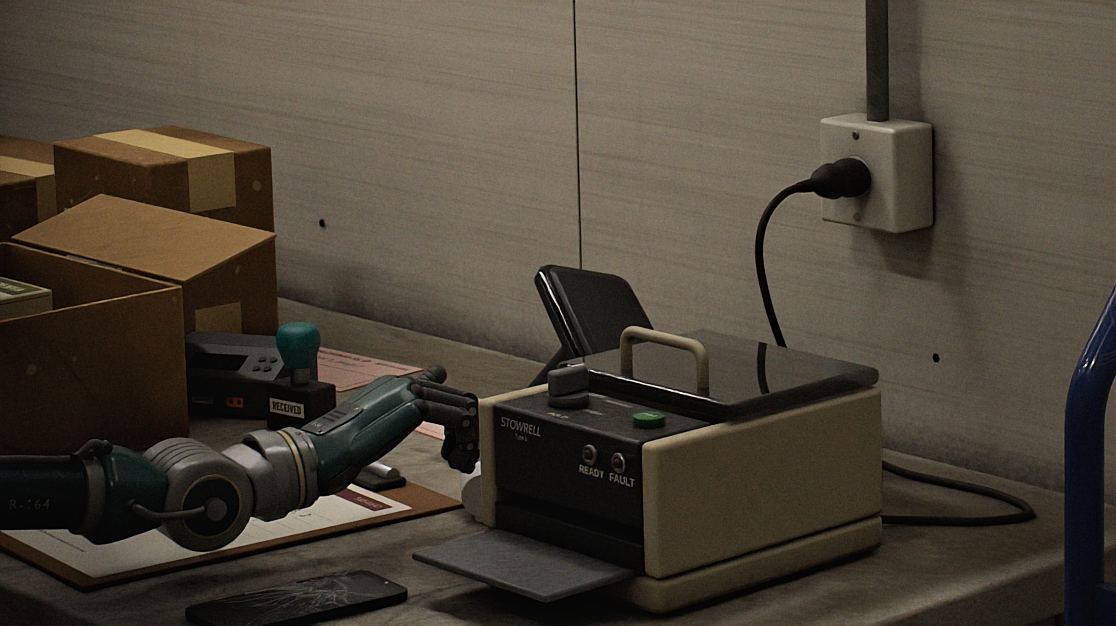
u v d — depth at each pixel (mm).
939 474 2588
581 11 2889
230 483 2314
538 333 2994
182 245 2792
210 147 3007
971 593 2296
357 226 3172
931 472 2594
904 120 2609
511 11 2961
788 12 2702
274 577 2354
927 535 2428
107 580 2341
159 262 2765
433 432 2733
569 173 2932
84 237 2862
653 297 2871
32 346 2618
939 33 2582
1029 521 2457
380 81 3115
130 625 2253
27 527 2264
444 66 3041
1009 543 2403
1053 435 2552
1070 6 2481
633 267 2884
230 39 3284
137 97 3419
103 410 2671
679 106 2813
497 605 2282
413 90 3080
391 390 2398
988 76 2551
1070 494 2122
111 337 2668
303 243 3240
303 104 3209
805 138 2707
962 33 2565
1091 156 2486
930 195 2603
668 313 2859
